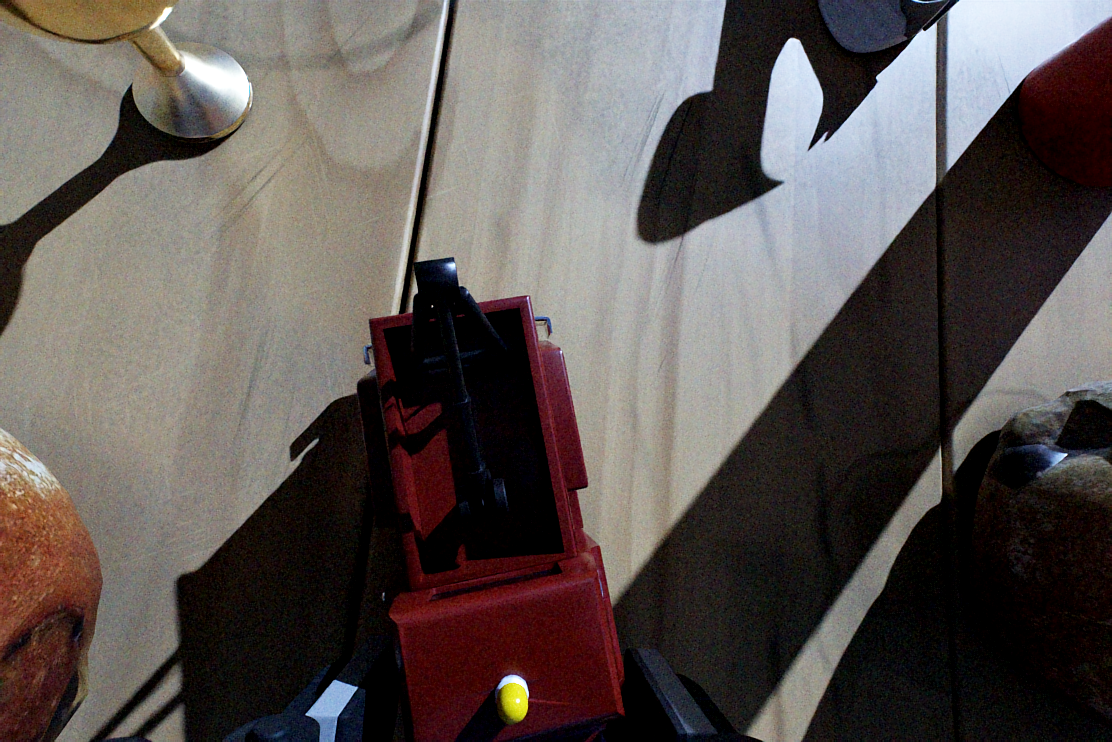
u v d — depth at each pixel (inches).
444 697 3.08
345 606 4.81
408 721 3.07
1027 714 5.30
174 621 4.65
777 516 5.36
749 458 5.43
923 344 5.84
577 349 5.42
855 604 5.30
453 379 3.13
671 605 5.11
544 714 3.13
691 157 5.92
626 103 5.94
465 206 5.55
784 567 5.28
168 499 4.80
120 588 4.64
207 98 5.16
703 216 5.82
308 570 4.82
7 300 4.93
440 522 4.13
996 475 5.25
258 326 5.13
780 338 5.68
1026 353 5.95
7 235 5.03
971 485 5.63
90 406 4.86
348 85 5.63
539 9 6.02
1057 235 6.24
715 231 5.80
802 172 6.04
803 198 5.98
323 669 3.81
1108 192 6.40
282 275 5.23
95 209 5.15
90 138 5.25
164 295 5.08
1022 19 6.69
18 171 5.13
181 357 5.01
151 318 5.04
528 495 4.24
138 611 4.63
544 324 5.10
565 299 5.50
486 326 3.38
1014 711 5.29
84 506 4.72
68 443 4.79
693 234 5.77
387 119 5.61
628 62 6.03
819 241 5.92
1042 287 6.11
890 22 6.09
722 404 5.49
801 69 6.26
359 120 5.58
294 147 5.46
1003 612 4.89
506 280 5.46
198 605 4.68
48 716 3.20
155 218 5.19
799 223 5.93
